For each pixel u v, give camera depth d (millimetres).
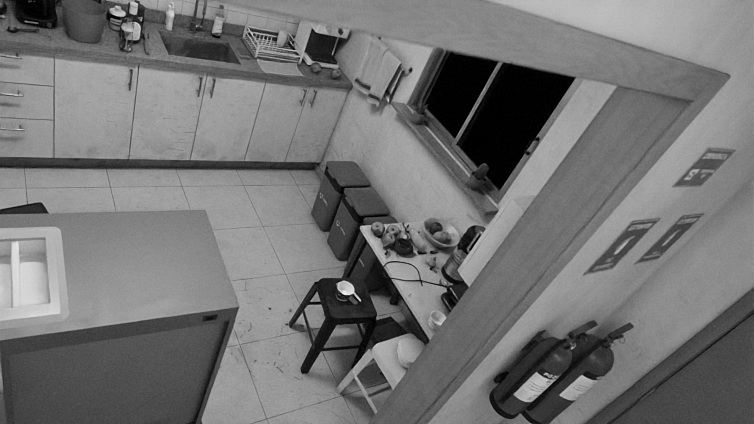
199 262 1756
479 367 1799
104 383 1691
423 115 3066
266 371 2686
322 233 3716
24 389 1531
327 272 3429
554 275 1450
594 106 2230
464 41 649
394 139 3396
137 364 1700
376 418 2125
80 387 1647
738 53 1054
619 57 839
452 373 1736
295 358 2816
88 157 3188
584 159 1298
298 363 2799
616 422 2222
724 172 1562
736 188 1747
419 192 3215
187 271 1707
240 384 2573
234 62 3400
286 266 3322
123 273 1603
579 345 2019
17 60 2622
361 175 3588
